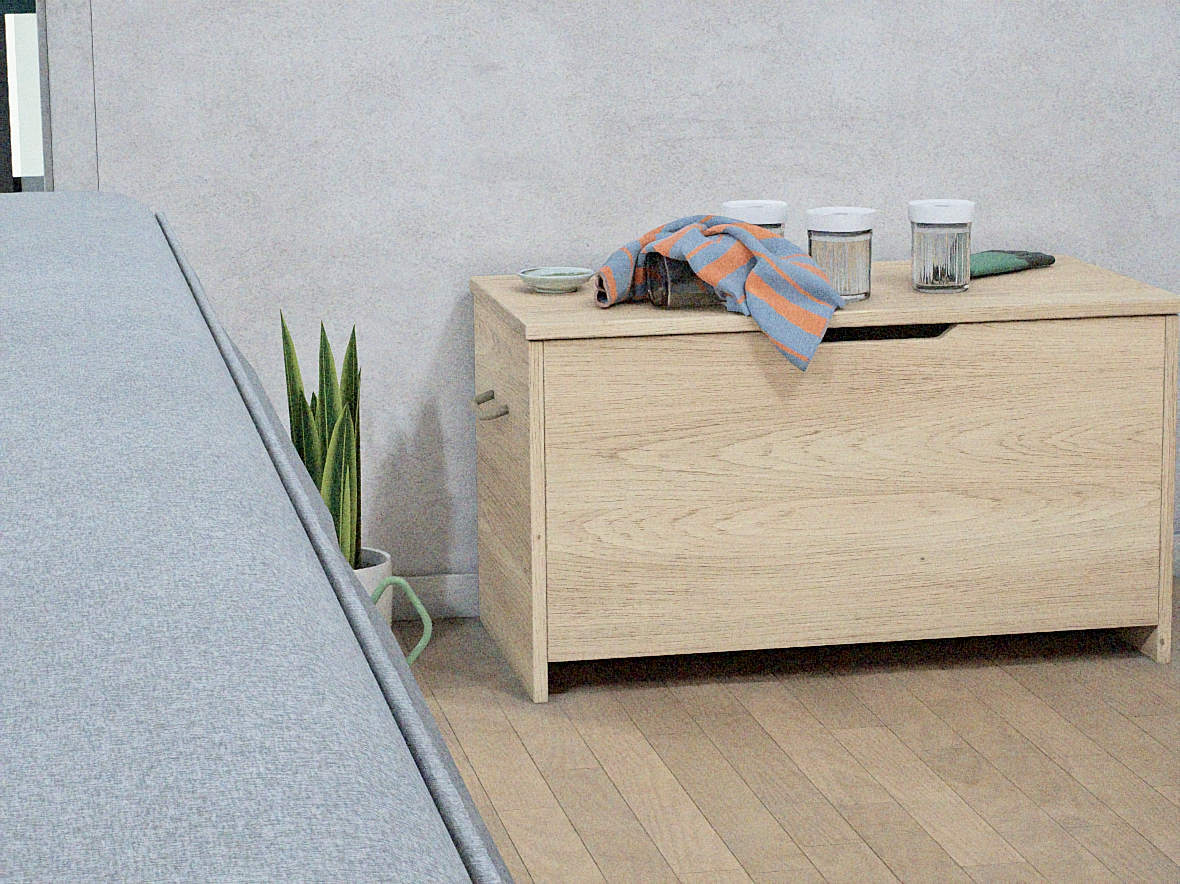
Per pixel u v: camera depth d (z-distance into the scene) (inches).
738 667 146.46
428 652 149.86
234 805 20.52
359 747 22.30
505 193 153.31
